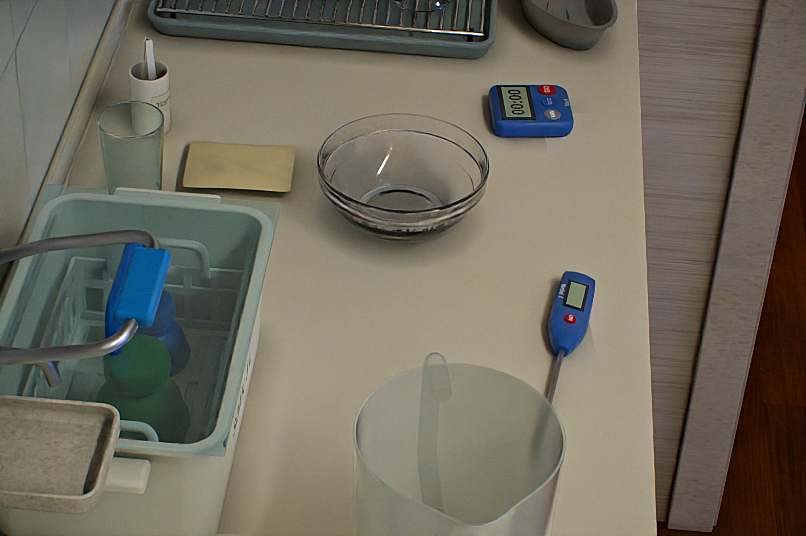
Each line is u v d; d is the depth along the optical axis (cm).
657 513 243.2
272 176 153.8
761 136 203.7
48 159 150.0
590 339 141.2
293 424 132.4
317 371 137.0
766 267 214.9
